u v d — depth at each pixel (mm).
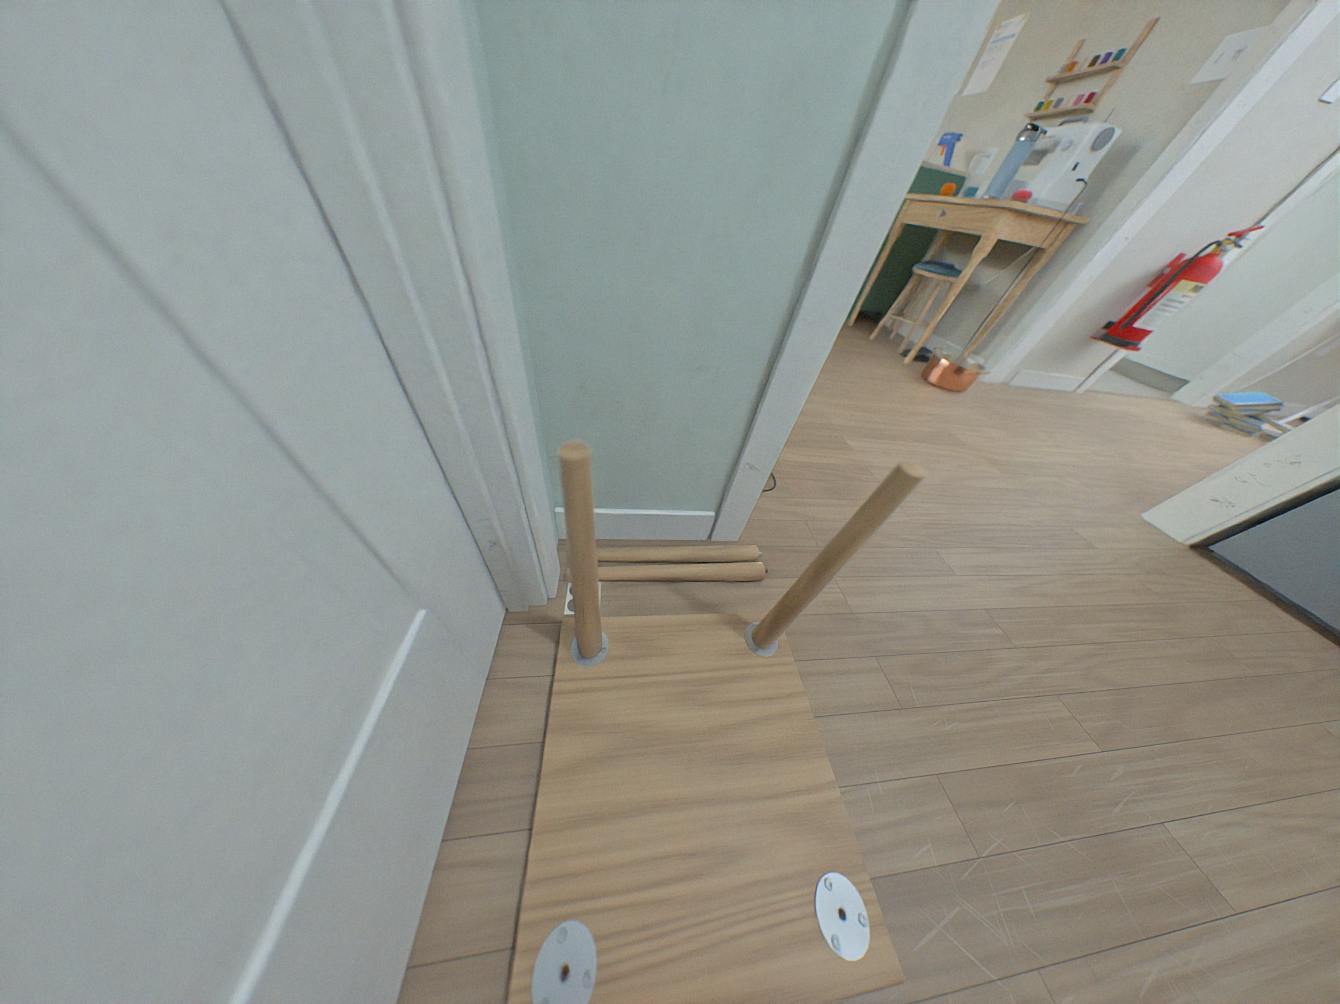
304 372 182
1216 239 1483
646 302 387
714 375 462
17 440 97
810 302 392
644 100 277
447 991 299
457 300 234
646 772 417
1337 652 764
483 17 241
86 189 106
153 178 121
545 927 321
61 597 106
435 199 196
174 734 135
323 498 203
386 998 273
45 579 103
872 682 558
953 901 386
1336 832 496
